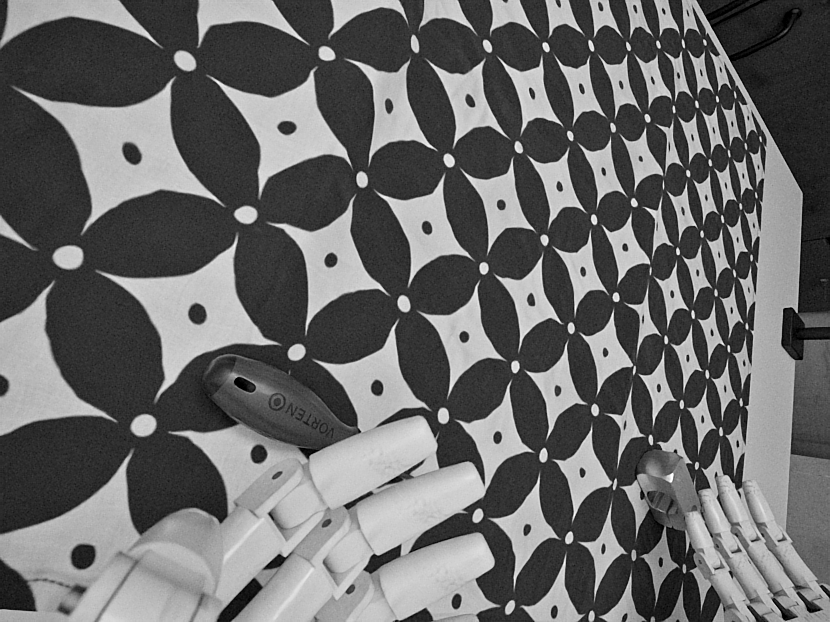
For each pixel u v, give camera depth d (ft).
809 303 4.750
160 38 0.638
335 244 0.768
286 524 0.357
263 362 0.642
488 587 0.936
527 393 1.047
